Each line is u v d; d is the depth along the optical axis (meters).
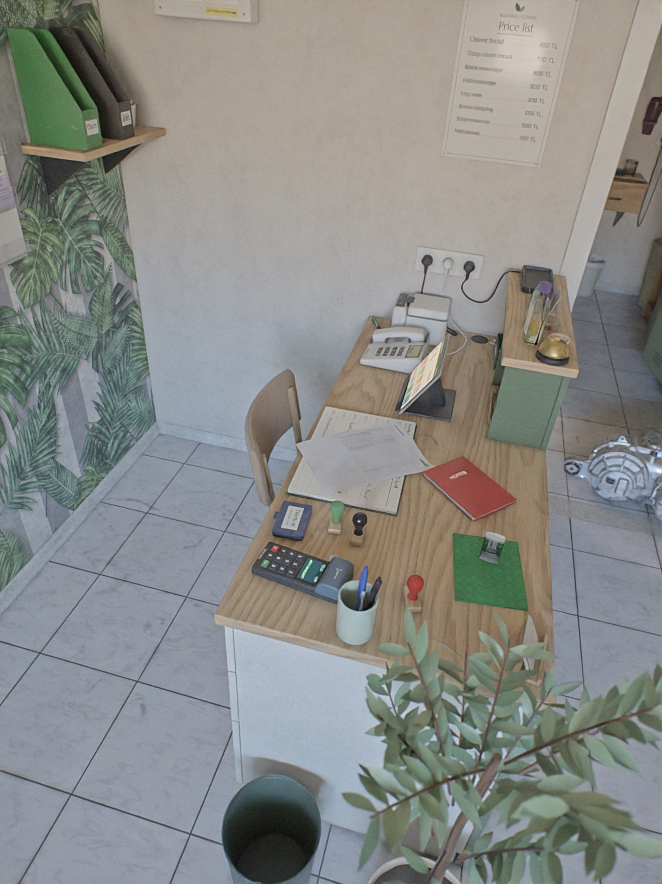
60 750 1.627
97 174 2.026
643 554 2.362
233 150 2.014
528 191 1.858
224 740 1.676
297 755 1.357
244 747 1.400
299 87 1.856
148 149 2.085
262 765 1.428
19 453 1.924
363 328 2.127
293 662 1.153
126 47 1.918
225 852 1.224
